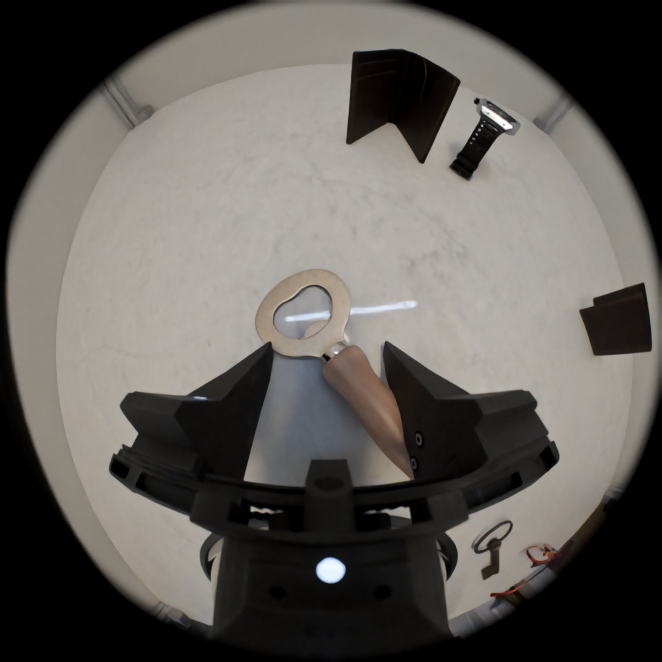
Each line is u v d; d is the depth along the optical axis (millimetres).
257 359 103
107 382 130
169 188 154
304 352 125
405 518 119
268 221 147
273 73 194
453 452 58
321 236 145
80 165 111
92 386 129
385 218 148
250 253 144
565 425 126
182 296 140
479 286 142
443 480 55
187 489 50
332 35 128
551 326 139
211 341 136
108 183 163
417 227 147
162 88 146
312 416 131
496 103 207
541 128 203
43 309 109
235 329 137
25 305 74
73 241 152
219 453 67
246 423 90
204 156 159
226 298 140
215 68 157
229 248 144
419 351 136
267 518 54
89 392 128
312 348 126
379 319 139
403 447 96
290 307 139
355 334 137
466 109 185
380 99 121
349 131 142
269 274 142
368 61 72
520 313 140
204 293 140
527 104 166
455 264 144
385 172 154
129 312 138
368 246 145
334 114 167
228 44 108
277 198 150
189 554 108
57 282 134
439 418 69
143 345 135
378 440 103
